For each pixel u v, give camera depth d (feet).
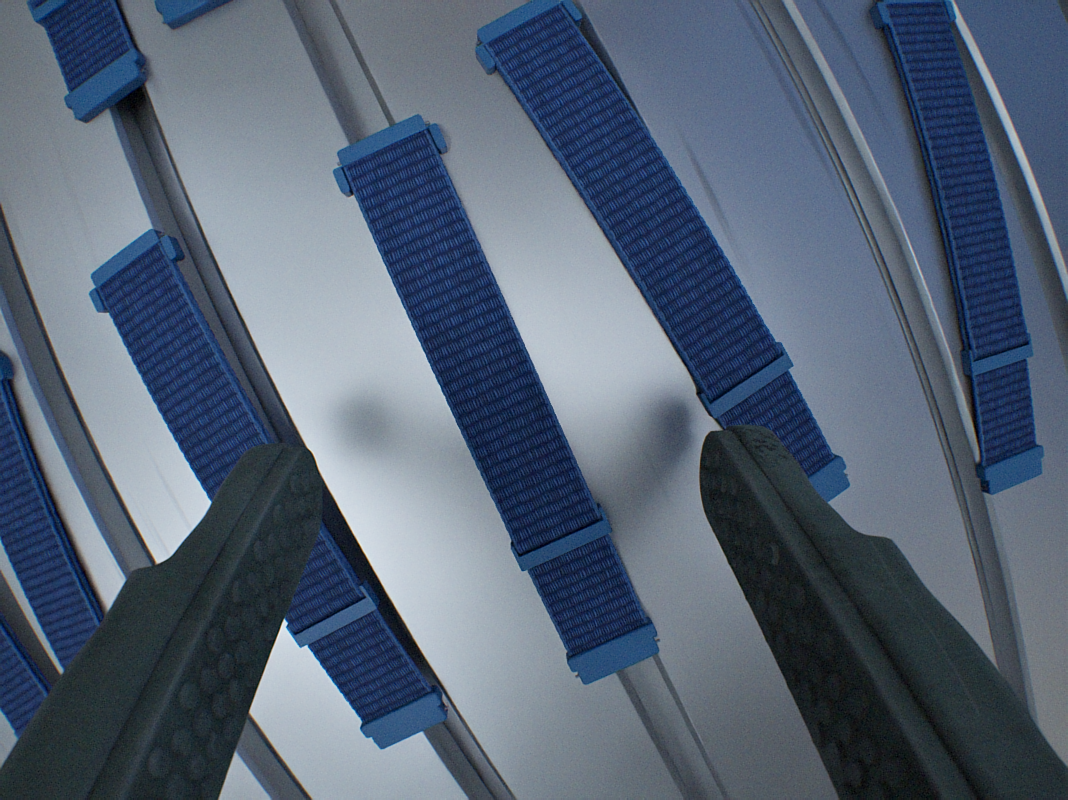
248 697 0.229
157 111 0.402
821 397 0.455
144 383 0.411
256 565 0.253
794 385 0.443
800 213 0.439
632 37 0.418
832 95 0.436
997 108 0.443
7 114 0.391
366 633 0.444
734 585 0.466
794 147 0.433
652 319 0.441
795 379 0.452
